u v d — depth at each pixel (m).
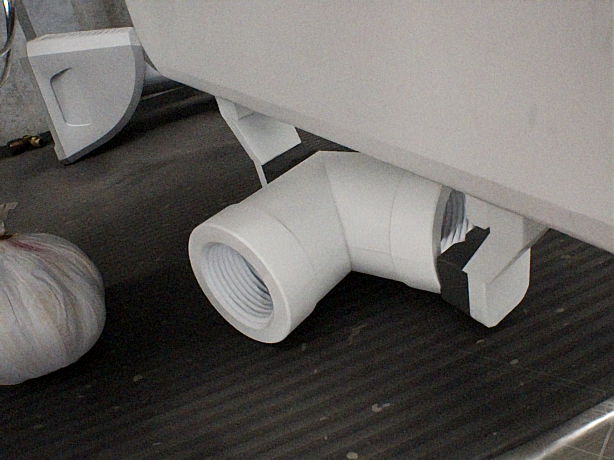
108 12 0.543
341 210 0.145
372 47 0.091
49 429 0.136
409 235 0.130
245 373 0.139
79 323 0.148
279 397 0.128
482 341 0.128
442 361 0.126
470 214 0.106
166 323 0.169
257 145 0.184
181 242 0.221
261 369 0.139
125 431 0.130
